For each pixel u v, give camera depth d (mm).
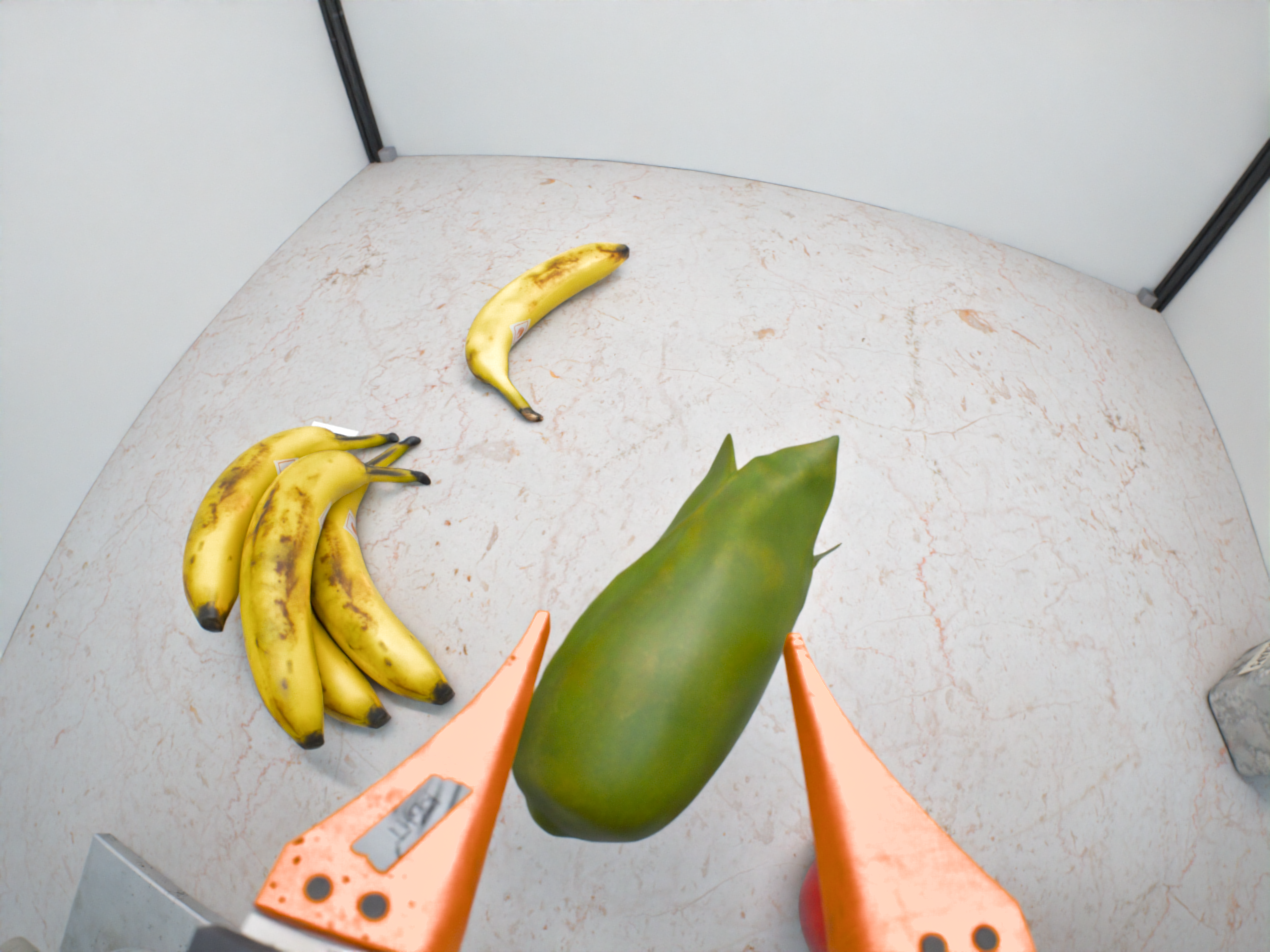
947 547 320
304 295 458
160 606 294
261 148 431
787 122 482
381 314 435
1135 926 185
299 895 60
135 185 310
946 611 298
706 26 411
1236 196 321
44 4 168
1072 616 292
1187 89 279
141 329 366
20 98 186
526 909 219
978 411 380
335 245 501
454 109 542
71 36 198
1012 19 310
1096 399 393
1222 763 226
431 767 88
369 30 452
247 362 412
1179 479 348
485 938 211
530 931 214
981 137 422
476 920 215
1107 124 349
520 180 554
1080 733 252
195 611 209
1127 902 194
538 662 130
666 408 376
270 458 294
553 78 492
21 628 275
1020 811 233
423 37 459
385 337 419
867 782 90
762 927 214
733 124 500
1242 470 342
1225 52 234
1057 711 261
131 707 257
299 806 239
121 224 311
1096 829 221
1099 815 225
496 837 238
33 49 178
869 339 417
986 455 358
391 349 412
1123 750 243
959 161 455
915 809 83
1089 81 324
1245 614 280
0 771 217
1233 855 192
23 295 244
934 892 66
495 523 330
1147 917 186
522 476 348
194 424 377
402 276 463
